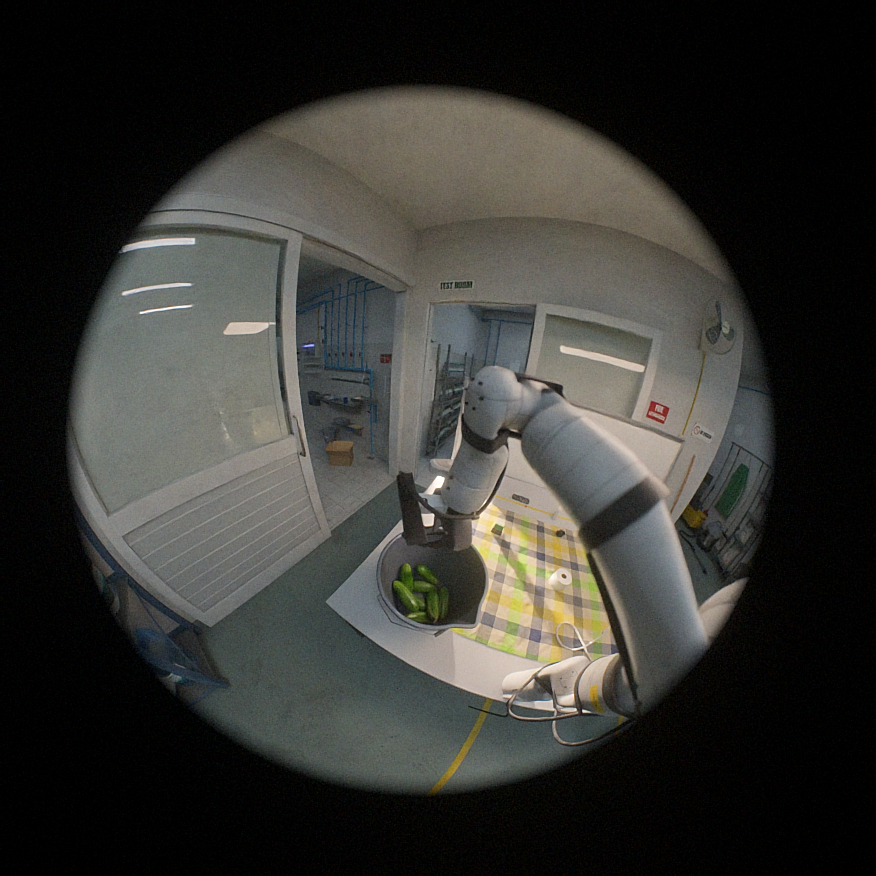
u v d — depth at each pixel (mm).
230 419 664
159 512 352
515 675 268
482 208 835
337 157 352
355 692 478
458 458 248
